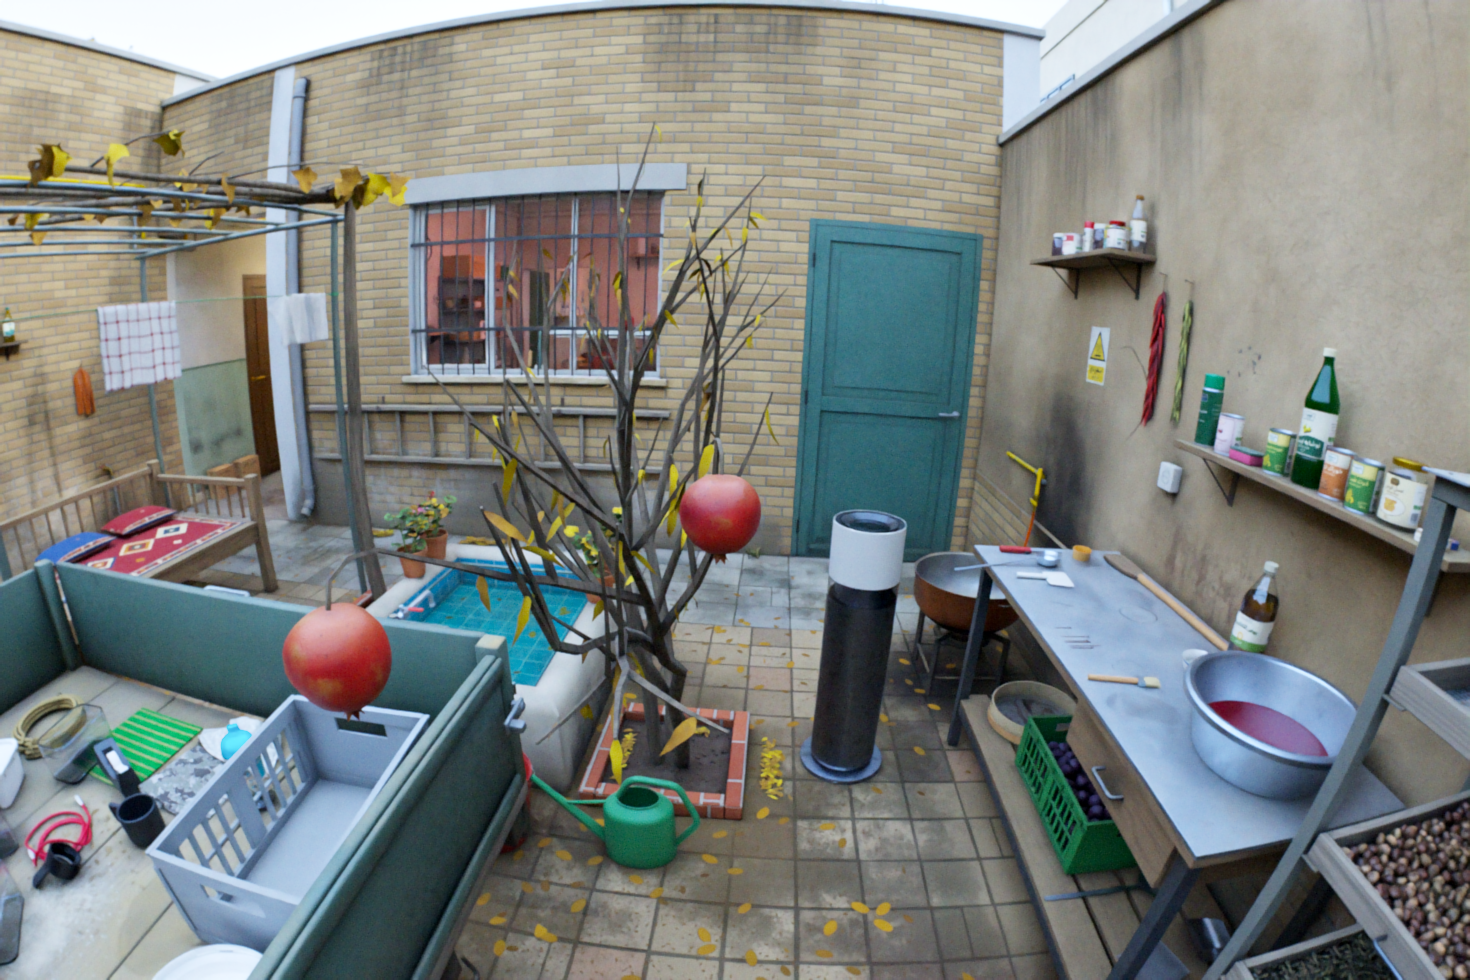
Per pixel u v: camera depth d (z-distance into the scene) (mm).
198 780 941
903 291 3852
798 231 3767
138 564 2422
